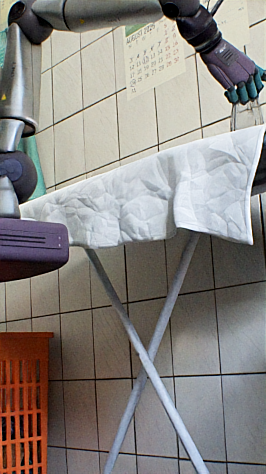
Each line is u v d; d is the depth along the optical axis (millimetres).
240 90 1227
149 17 1191
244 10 1574
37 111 1306
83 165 1999
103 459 1827
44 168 2153
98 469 1839
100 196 1292
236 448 1491
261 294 1477
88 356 1911
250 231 1060
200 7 1194
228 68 1208
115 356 1823
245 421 1479
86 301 1937
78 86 2052
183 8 1150
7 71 1292
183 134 1700
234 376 1514
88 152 1987
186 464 1599
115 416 1804
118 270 1843
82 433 1904
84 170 1993
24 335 1900
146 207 1220
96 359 1883
